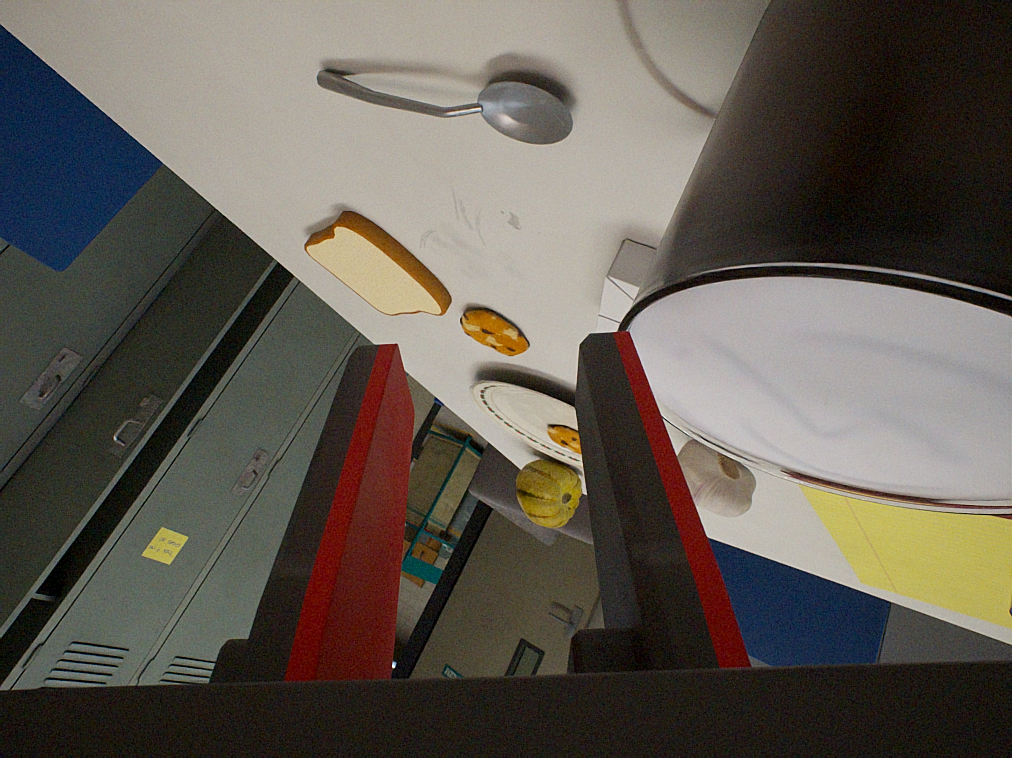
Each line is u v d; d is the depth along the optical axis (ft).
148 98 1.195
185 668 5.371
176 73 1.048
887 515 1.256
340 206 1.226
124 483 5.153
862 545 1.510
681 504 0.207
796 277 0.249
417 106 0.738
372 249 1.249
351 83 0.793
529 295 1.181
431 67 0.730
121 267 4.416
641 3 0.528
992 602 1.431
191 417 5.085
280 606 0.183
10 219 2.128
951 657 5.902
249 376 5.395
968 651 5.860
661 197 0.744
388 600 0.263
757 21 0.494
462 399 2.274
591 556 9.500
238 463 5.455
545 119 0.697
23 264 3.955
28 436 4.141
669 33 0.541
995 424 0.272
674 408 0.444
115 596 4.789
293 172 1.185
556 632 9.098
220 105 1.077
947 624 6.057
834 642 3.037
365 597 0.224
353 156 1.016
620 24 0.556
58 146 2.156
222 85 1.009
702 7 0.505
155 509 4.924
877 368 0.276
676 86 0.588
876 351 0.266
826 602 3.120
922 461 0.335
